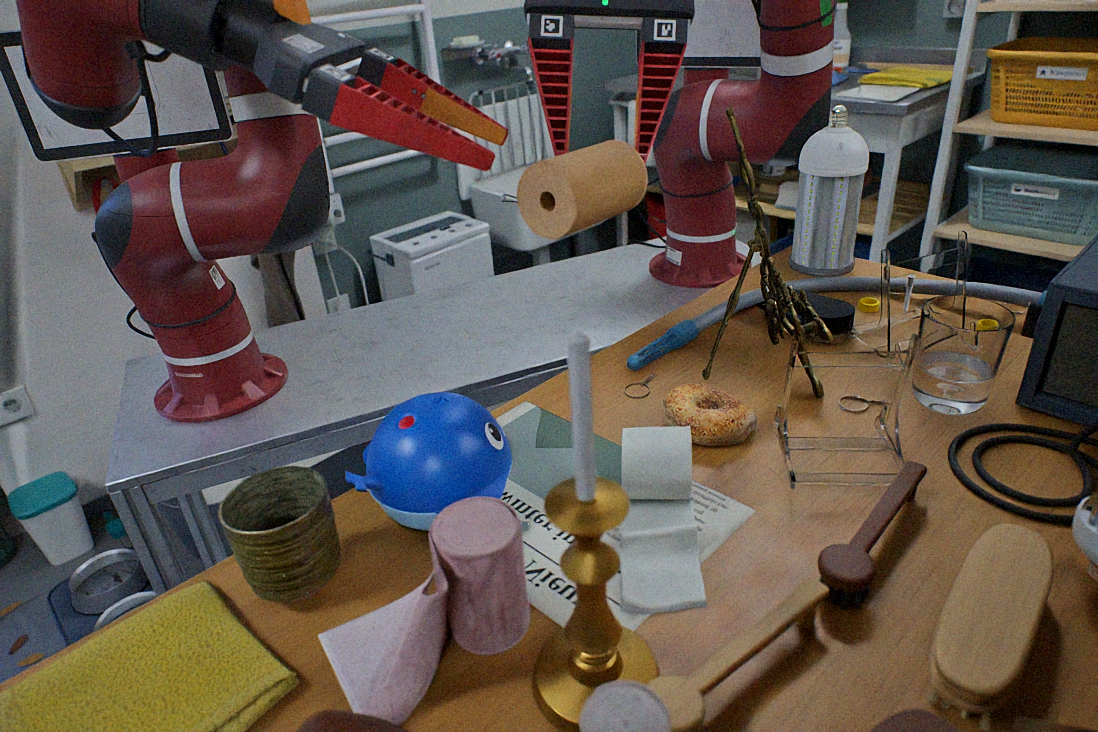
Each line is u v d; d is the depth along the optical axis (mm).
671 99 1259
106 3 539
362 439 1130
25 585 1896
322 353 1294
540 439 754
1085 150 2276
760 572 575
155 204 930
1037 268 2499
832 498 644
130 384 1244
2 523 2040
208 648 534
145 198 930
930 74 2326
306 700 503
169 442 1077
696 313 986
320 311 2425
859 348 871
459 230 2467
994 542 529
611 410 793
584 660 473
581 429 391
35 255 1822
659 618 543
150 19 541
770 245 2745
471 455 616
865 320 933
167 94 974
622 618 545
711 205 1381
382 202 2575
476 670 515
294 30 560
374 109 525
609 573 433
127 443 1083
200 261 1001
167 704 496
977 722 455
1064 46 2130
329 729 437
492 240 2773
